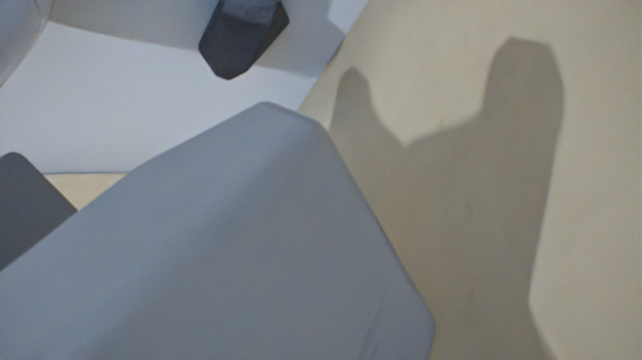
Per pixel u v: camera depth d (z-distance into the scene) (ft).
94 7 0.758
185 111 0.932
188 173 0.275
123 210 0.261
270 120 0.302
